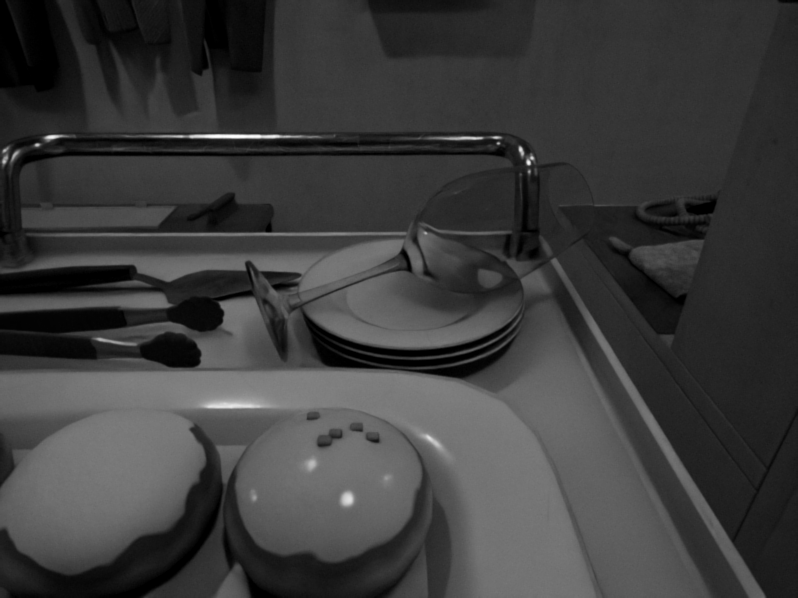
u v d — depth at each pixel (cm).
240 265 46.3
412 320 34.2
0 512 18.5
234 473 20.4
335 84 175.0
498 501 21.8
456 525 21.4
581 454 26.8
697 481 48.8
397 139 48.4
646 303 61.0
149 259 47.5
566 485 25.1
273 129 182.5
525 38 167.9
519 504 21.6
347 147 48.6
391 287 38.2
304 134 48.8
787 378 37.5
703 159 187.2
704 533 21.3
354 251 41.6
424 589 19.9
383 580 18.1
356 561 17.5
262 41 164.6
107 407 27.2
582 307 35.8
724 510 44.9
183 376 28.9
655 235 78.6
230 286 41.8
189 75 173.9
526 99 177.1
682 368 51.2
